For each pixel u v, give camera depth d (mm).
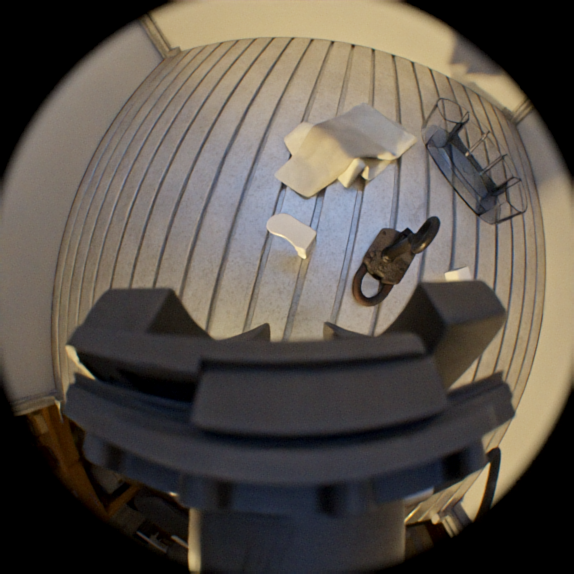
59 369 330
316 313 286
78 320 331
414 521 228
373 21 215
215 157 315
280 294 291
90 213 339
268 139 309
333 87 308
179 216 313
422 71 297
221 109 329
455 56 204
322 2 189
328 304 285
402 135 281
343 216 291
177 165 321
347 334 94
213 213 308
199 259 305
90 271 327
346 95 305
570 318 146
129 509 798
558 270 199
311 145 285
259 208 302
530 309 246
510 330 251
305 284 289
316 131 273
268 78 322
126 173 334
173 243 311
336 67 313
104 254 325
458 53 188
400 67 302
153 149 331
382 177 289
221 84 332
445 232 276
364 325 279
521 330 246
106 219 331
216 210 307
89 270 328
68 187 320
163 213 316
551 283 221
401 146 277
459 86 286
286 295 291
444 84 290
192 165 323
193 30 287
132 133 345
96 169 350
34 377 255
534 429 145
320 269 289
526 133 228
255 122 314
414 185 284
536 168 234
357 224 294
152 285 311
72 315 328
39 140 166
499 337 253
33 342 271
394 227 288
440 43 191
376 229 286
